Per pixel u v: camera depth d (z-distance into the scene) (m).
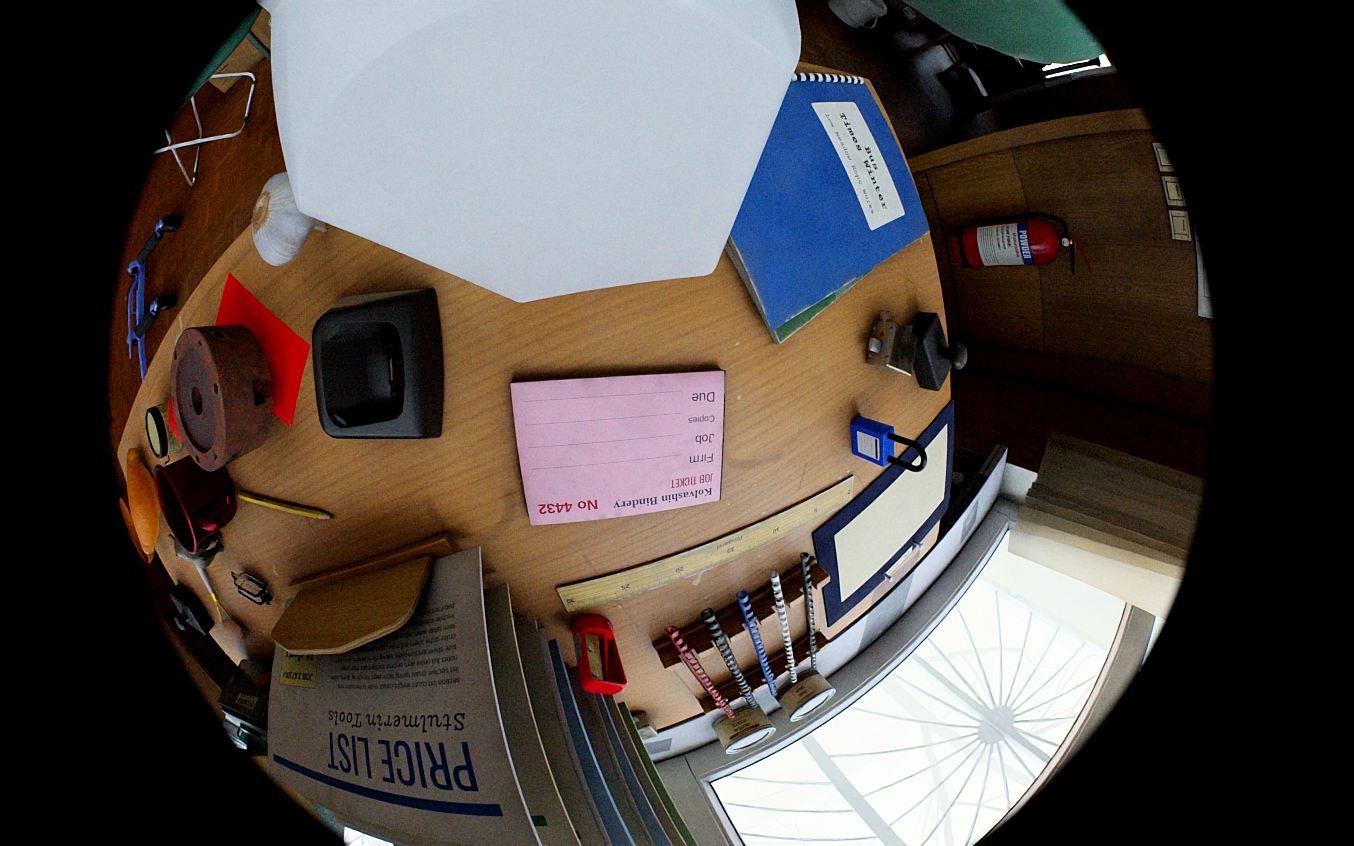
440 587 0.175
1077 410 0.481
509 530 0.224
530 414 0.209
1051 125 0.275
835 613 0.370
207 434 0.072
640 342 0.232
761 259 0.232
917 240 0.308
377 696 0.095
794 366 0.273
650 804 0.140
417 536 0.202
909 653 0.406
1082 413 0.456
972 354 0.986
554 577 0.240
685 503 0.252
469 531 0.215
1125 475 0.164
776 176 0.225
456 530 0.211
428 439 0.198
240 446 0.096
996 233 0.615
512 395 0.203
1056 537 0.254
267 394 0.130
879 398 0.315
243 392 0.097
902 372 0.283
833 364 0.286
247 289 0.121
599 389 0.220
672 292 0.233
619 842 0.069
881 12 0.775
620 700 0.290
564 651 0.255
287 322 0.144
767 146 0.218
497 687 0.142
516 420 0.206
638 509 0.241
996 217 0.611
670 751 0.356
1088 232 0.333
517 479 0.221
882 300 0.297
